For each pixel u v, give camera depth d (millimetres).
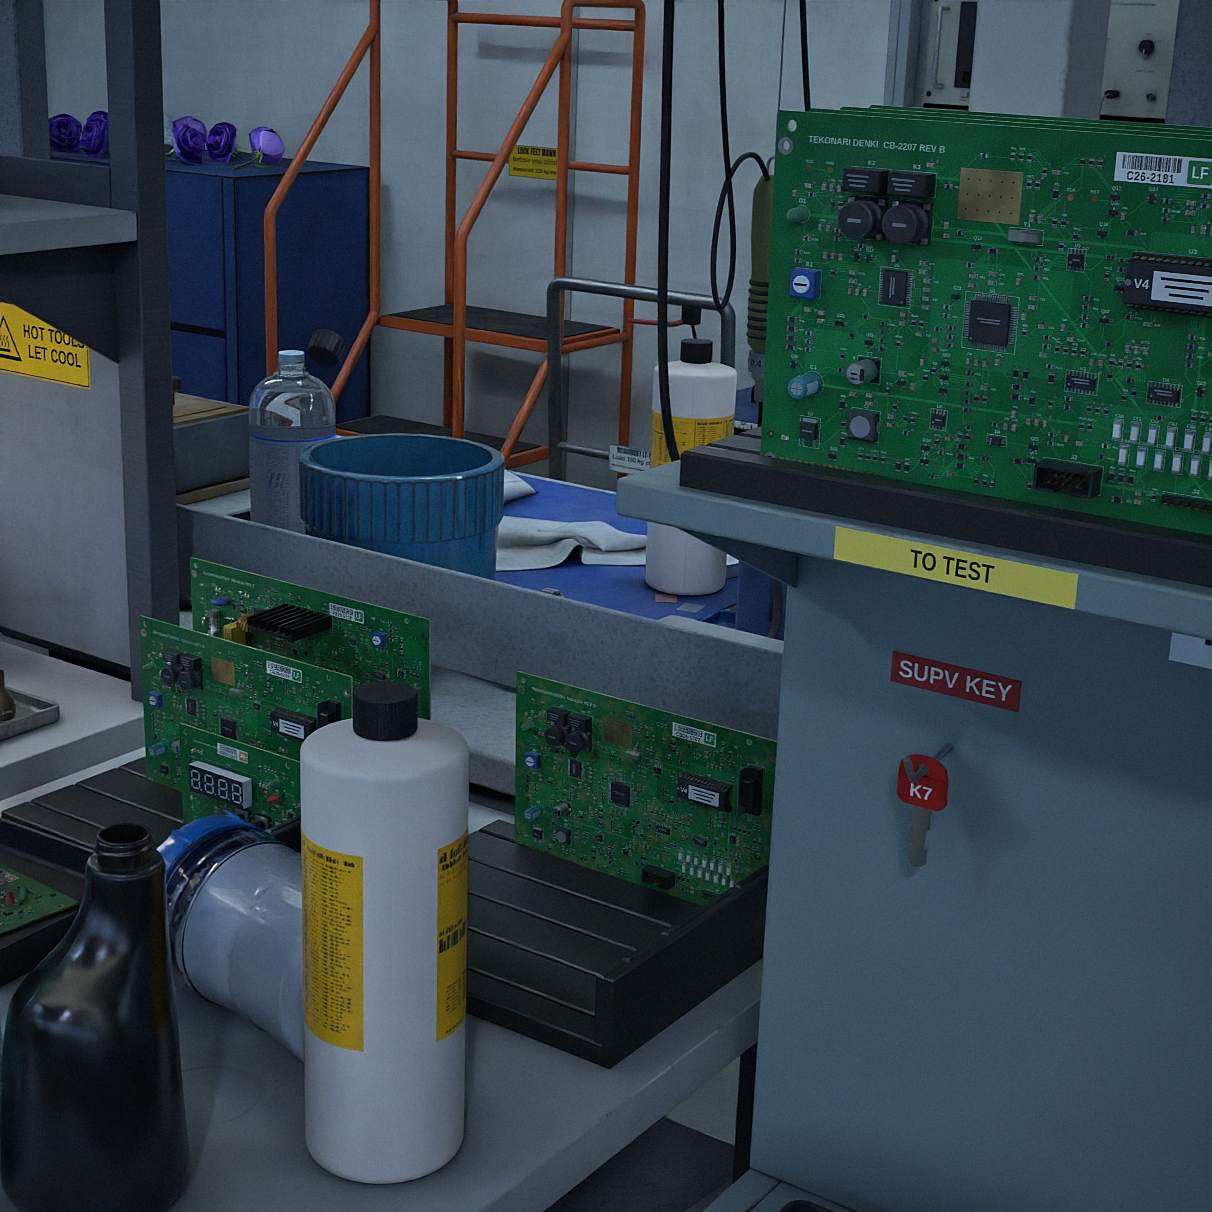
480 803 1582
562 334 4348
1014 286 653
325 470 1652
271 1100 1039
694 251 4536
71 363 1577
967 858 848
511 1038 1109
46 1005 890
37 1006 891
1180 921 797
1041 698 811
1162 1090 819
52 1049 887
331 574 1573
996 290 656
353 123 5036
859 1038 903
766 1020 931
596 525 2116
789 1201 934
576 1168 1021
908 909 871
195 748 1315
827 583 857
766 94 4337
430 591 1515
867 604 848
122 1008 899
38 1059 889
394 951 928
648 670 1411
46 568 1655
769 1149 948
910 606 836
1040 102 1035
